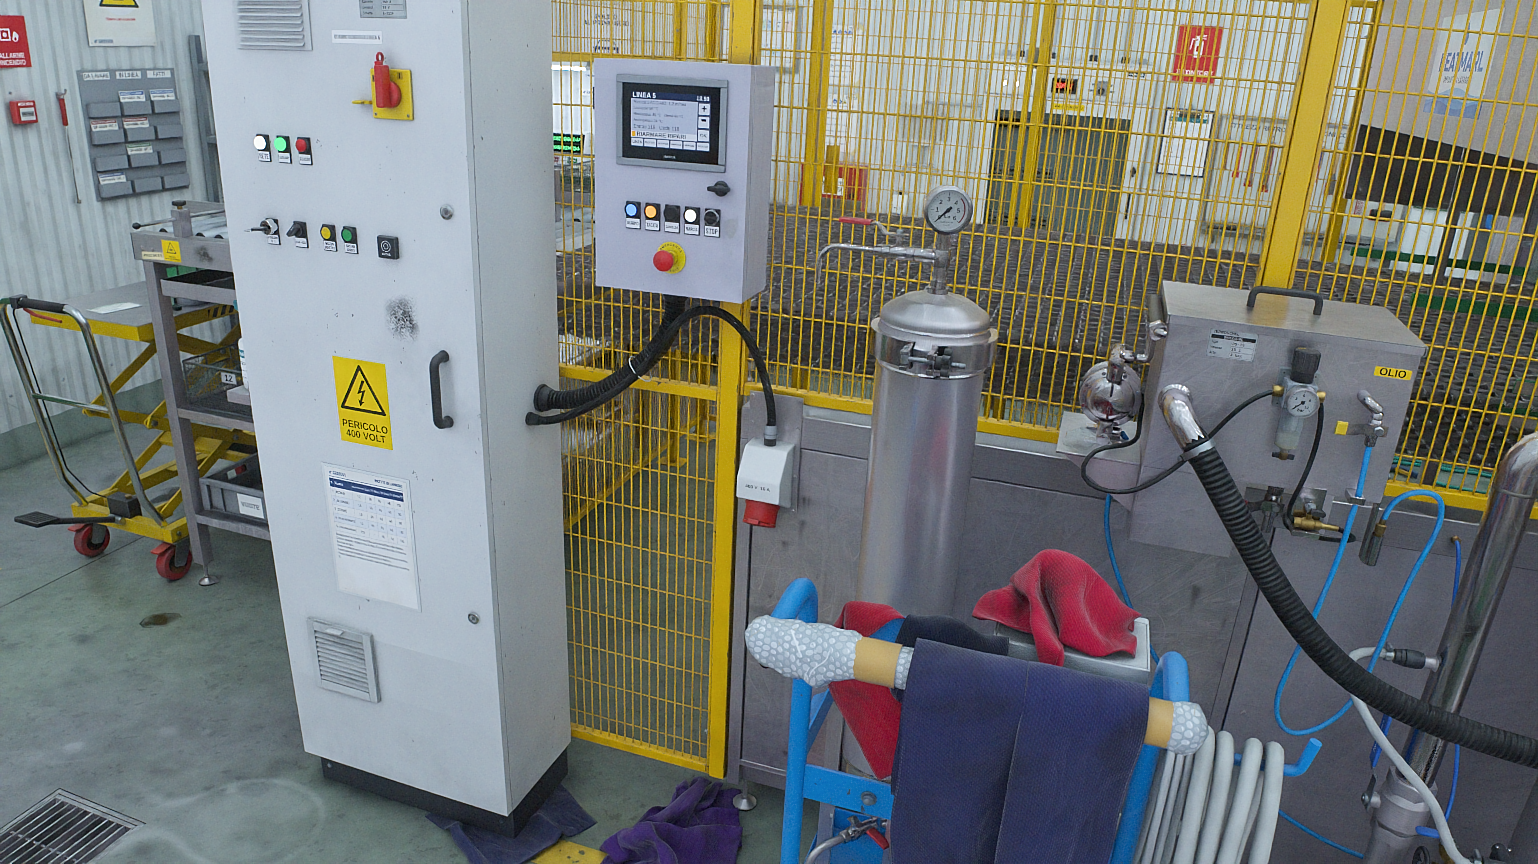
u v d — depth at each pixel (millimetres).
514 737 2249
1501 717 1809
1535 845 1578
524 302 2007
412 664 2208
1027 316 2384
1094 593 1377
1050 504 1941
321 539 2172
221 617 3158
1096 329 2299
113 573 3370
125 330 3039
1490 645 1775
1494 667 1785
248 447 3824
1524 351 2345
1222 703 1980
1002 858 1183
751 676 2305
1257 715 1965
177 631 3068
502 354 1961
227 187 1941
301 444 2099
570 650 3101
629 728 2760
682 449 4689
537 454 2154
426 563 2094
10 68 3845
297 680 2356
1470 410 1659
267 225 1914
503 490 2044
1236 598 1883
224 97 1874
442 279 1848
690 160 1795
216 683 2835
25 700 2697
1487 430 2199
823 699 1654
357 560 2154
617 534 3850
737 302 1861
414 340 1914
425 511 2047
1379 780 1926
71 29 4053
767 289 2504
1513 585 1729
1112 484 1646
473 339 1869
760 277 1938
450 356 1899
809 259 2897
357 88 1773
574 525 3903
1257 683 1944
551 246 2071
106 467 4180
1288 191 1629
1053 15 3728
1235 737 1995
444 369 1914
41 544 3526
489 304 1890
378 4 1705
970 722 1154
